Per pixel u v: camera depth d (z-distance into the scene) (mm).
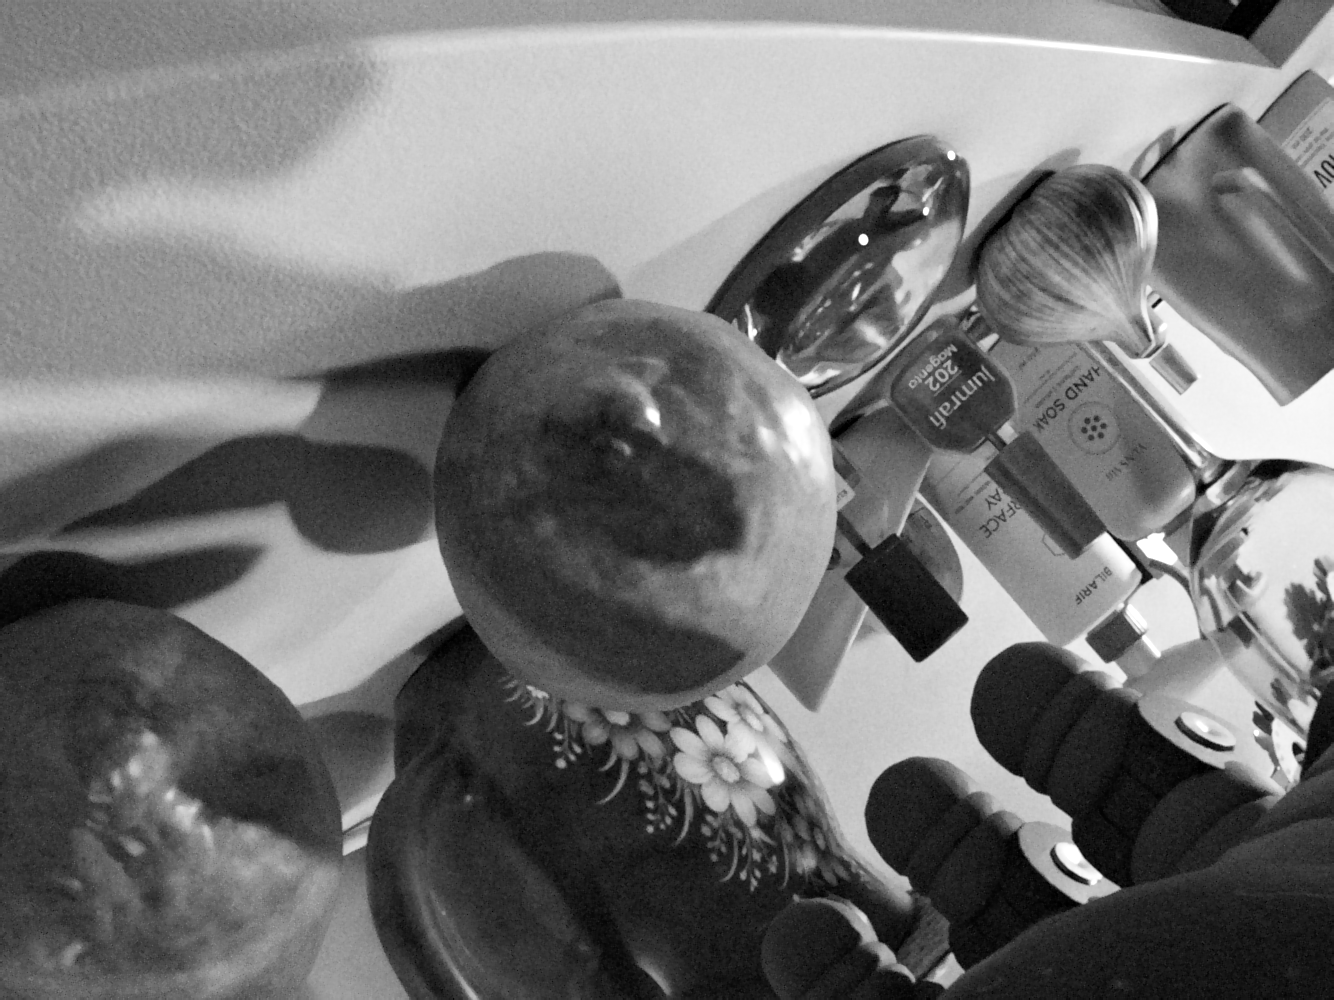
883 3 135
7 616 97
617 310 113
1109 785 77
